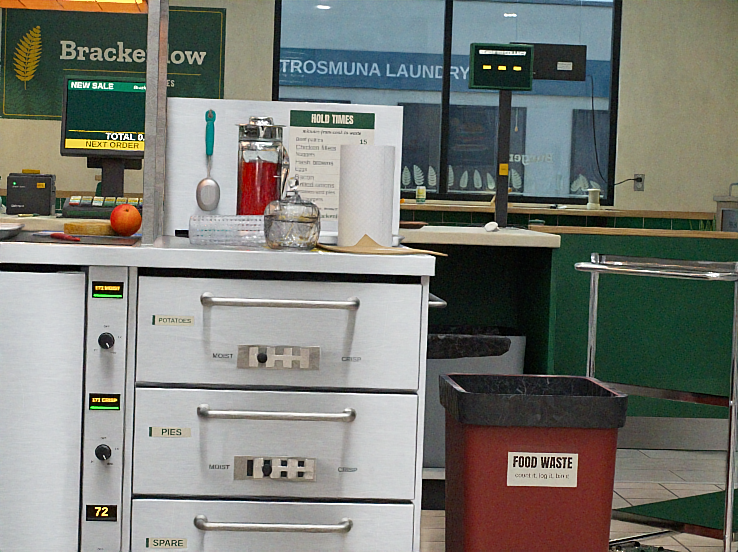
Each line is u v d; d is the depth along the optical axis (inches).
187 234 173.49
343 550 150.57
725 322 261.17
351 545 150.60
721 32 501.68
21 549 148.77
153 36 150.23
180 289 148.43
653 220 502.47
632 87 500.48
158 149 174.16
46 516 148.80
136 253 147.57
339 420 147.95
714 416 261.73
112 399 148.51
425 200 497.50
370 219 162.54
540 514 154.63
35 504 148.68
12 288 147.67
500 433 153.78
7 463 148.34
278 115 178.45
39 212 240.43
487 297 258.46
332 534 150.43
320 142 178.89
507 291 258.64
